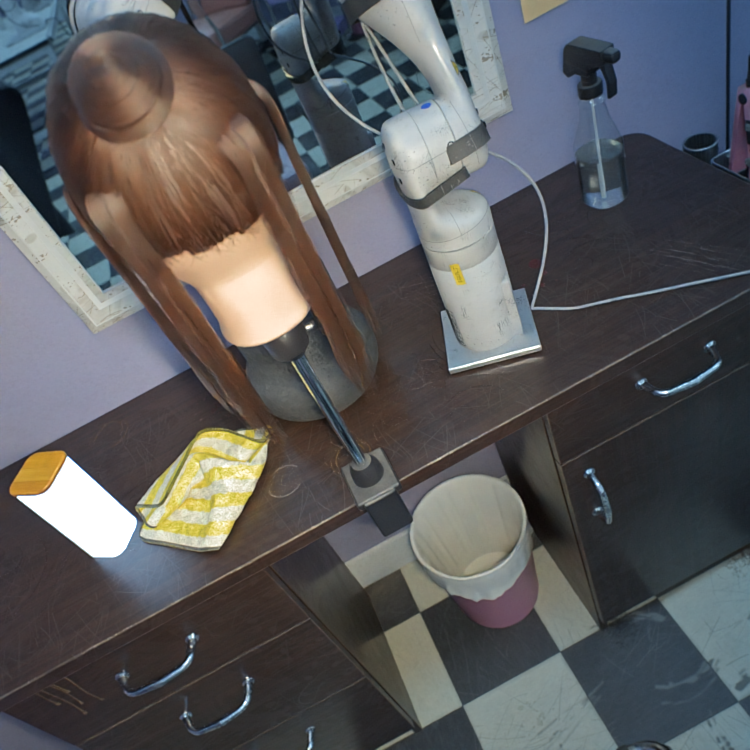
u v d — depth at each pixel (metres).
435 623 1.575
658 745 1.072
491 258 0.830
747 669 1.295
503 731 1.371
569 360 0.876
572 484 1.038
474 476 1.456
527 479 1.333
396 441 0.887
